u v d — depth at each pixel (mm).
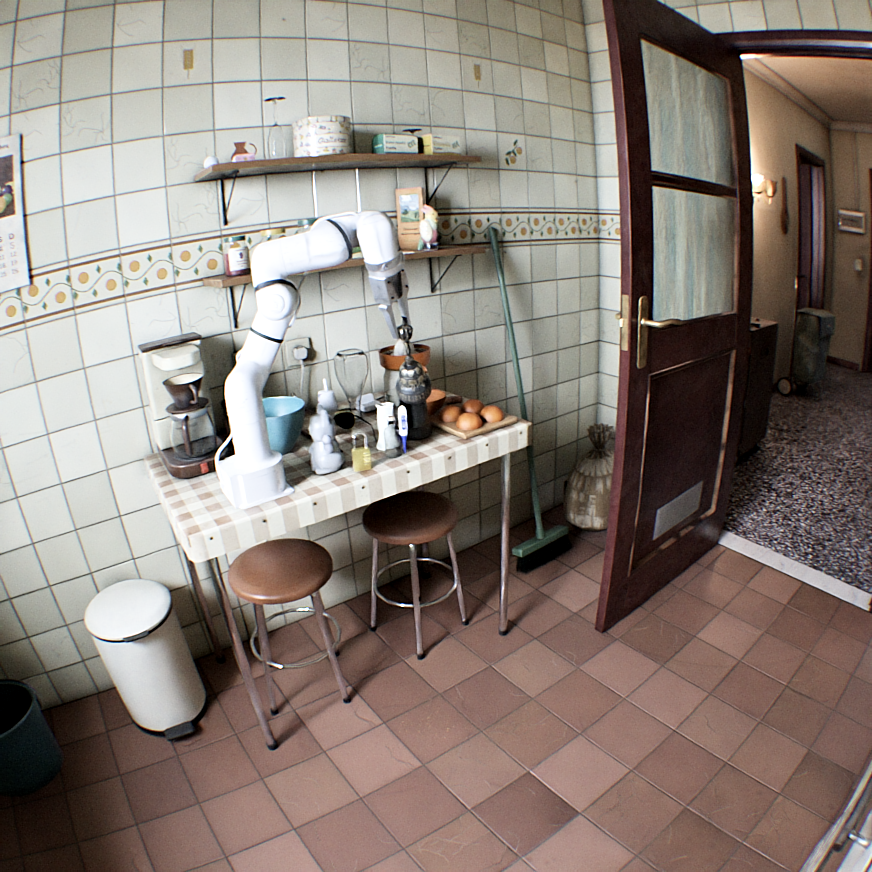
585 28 2008
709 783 1195
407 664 1790
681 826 1090
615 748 1380
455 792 1303
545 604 2031
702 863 968
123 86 1179
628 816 1157
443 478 2235
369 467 1374
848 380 4384
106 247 1314
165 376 1408
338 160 1426
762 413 2991
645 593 1949
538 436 2489
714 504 2114
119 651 1333
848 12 1065
